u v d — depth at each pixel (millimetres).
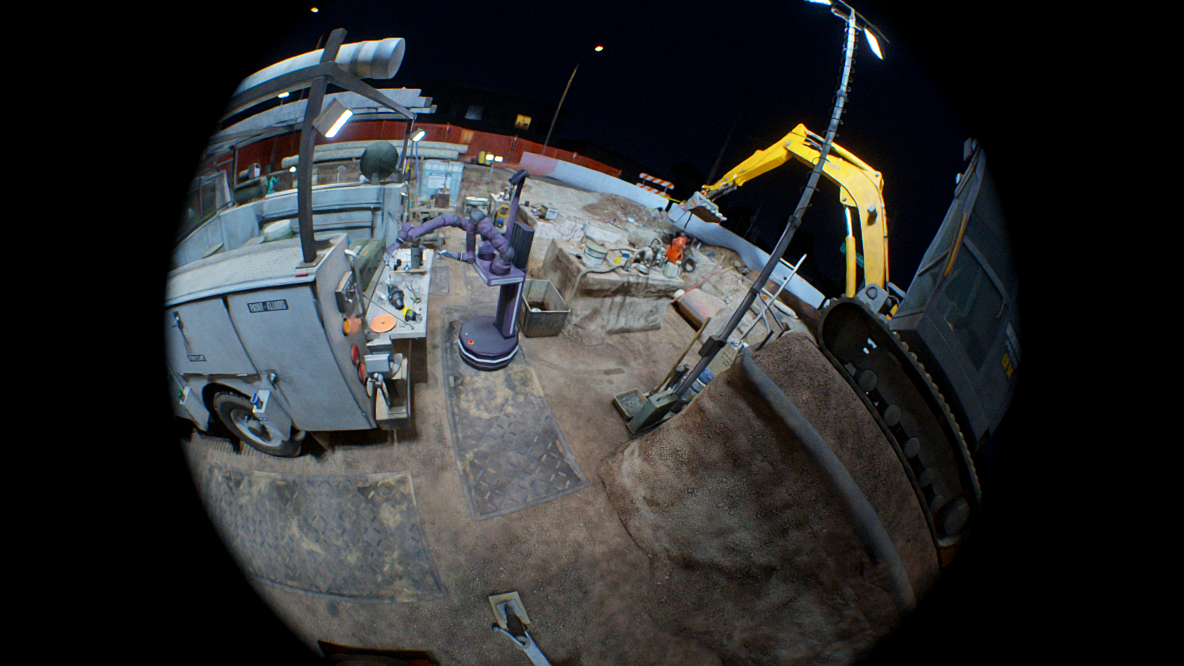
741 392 1232
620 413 2346
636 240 6210
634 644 624
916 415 494
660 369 3182
